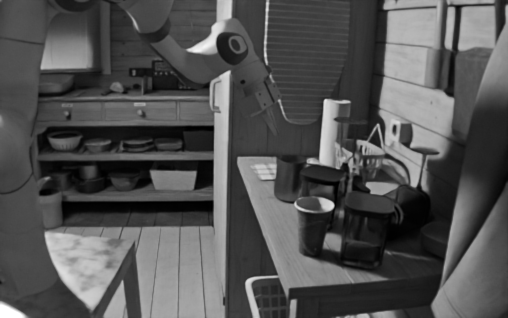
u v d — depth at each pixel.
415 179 1.208
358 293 0.762
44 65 2.959
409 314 1.215
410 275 0.776
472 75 0.838
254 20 1.382
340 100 1.435
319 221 0.809
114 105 2.714
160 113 2.775
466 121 0.886
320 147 1.554
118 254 0.994
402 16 1.254
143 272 2.305
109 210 3.087
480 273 0.556
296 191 1.101
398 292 0.794
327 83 1.444
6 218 0.753
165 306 2.017
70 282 0.861
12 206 0.749
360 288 0.759
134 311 1.102
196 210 3.169
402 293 0.797
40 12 0.691
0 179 0.697
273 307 1.680
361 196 0.832
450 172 1.028
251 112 1.041
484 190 0.587
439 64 0.983
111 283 0.883
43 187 2.791
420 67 1.165
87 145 2.812
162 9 0.827
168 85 2.967
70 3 0.670
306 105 1.458
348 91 1.503
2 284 0.778
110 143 2.908
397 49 1.300
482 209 0.590
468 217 0.605
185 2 3.018
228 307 1.720
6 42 0.665
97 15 2.914
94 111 2.707
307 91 1.443
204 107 2.804
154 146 3.051
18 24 0.664
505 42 0.576
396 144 1.328
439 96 1.072
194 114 2.809
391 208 0.775
